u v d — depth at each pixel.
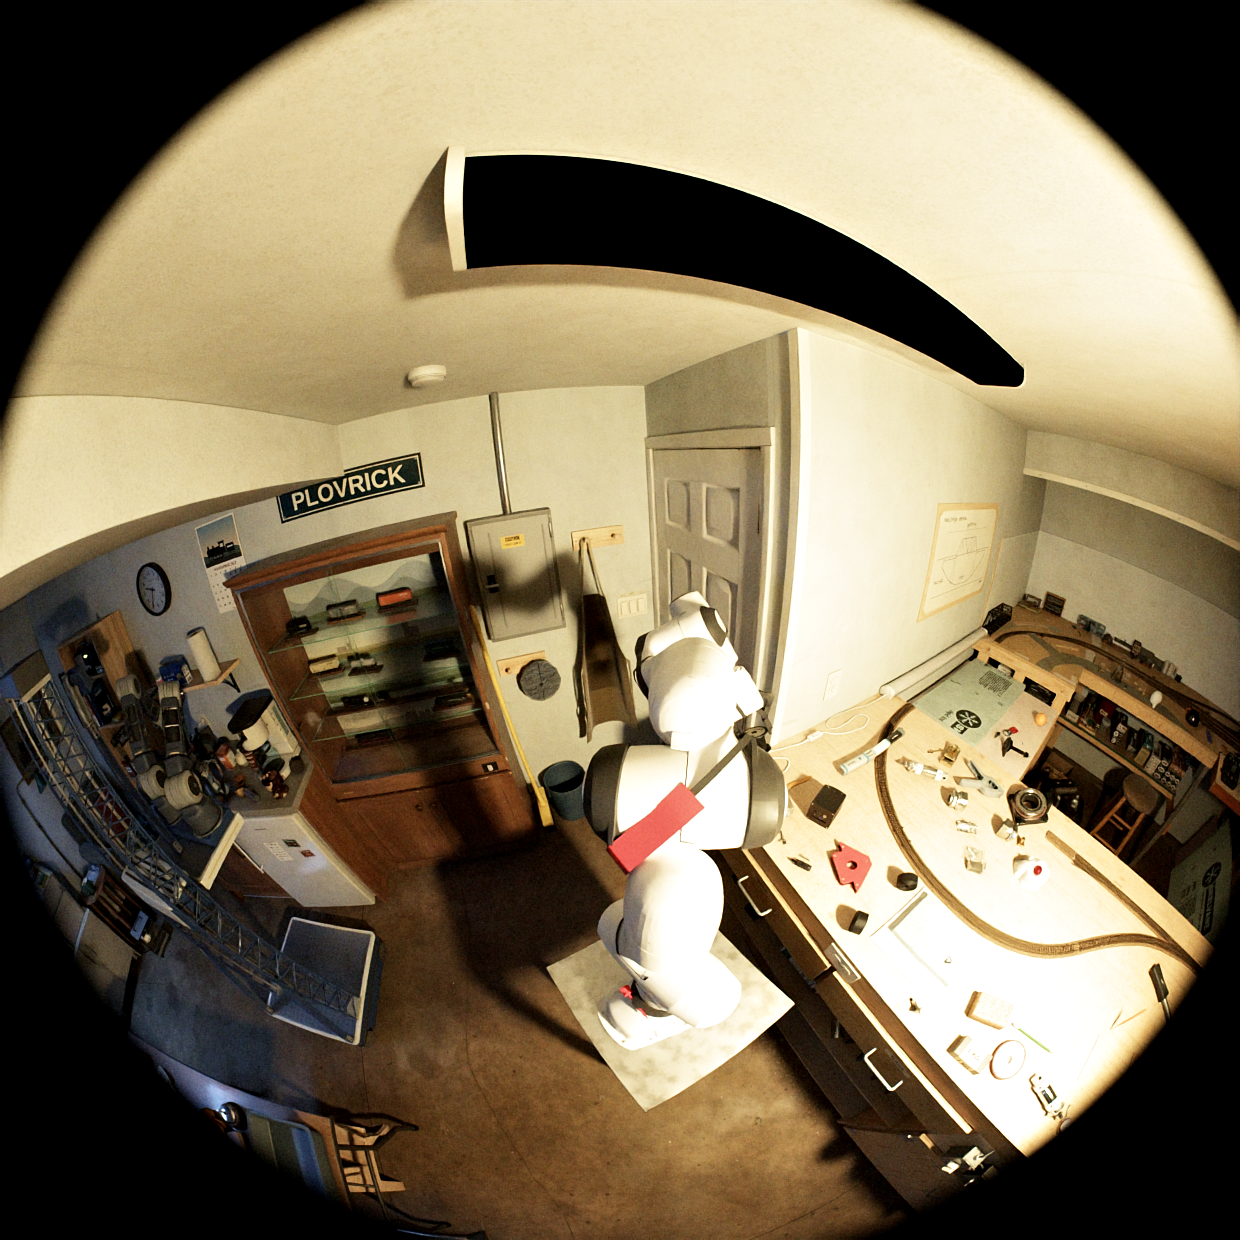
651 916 0.278
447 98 0.076
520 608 1.648
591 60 0.068
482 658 1.606
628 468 1.687
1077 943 0.265
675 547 1.636
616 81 0.091
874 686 1.361
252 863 1.039
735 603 1.291
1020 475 1.426
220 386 0.363
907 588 1.213
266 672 1.037
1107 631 1.373
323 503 1.227
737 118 0.128
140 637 0.883
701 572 1.459
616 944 0.394
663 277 0.480
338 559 1.047
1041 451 1.277
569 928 1.446
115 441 0.159
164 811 0.506
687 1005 0.327
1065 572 1.683
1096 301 0.146
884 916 0.602
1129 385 0.275
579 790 1.994
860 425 0.866
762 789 0.325
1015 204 0.100
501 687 1.856
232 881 1.004
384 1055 0.651
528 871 1.747
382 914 1.360
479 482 1.472
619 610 1.937
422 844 1.583
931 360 0.737
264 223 0.109
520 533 1.529
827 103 0.088
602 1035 0.467
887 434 0.914
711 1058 0.406
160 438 0.270
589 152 0.178
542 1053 0.847
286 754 1.248
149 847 0.759
